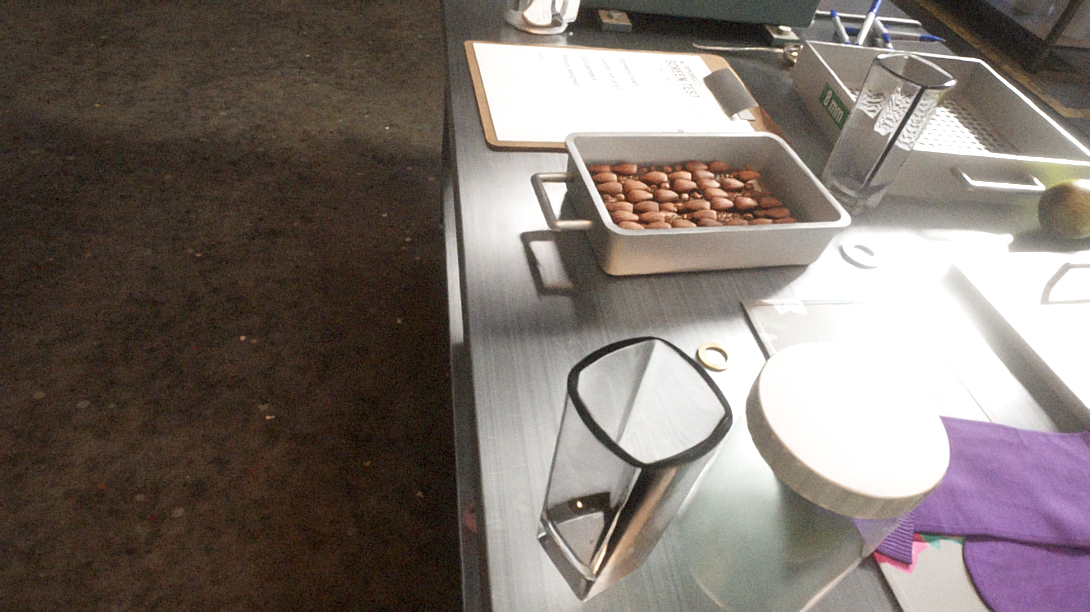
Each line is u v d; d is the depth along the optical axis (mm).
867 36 976
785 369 314
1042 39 3125
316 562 1111
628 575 368
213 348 1387
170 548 1094
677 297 536
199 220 1652
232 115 1992
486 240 551
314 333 1453
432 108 2184
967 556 402
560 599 354
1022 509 429
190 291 1487
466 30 828
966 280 587
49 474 1152
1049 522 422
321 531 1149
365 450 1271
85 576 1046
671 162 633
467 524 970
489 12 877
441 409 1361
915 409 308
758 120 763
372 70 2304
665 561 377
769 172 649
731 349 503
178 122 1929
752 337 515
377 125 2066
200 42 2271
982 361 534
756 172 638
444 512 1205
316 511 1173
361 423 1311
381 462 1258
